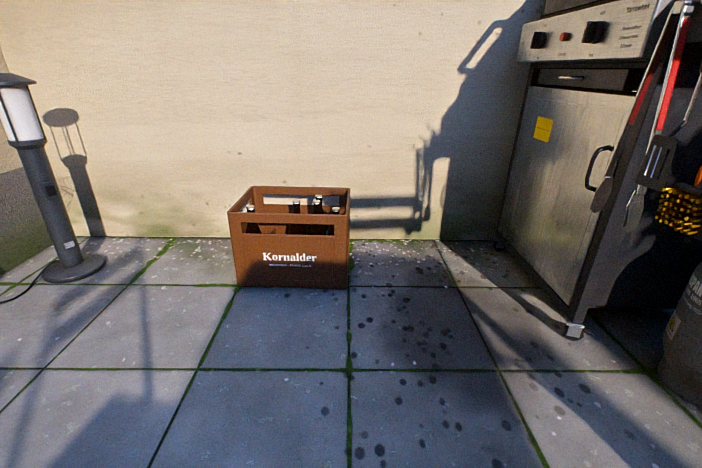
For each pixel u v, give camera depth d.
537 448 0.754
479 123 1.446
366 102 1.408
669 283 0.986
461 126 1.451
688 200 0.614
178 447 0.745
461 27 1.300
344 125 1.445
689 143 0.821
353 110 1.421
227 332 1.069
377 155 1.499
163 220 1.617
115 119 1.428
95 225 1.625
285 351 1.001
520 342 1.048
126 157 1.493
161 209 1.594
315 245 1.207
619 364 0.975
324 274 1.255
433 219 1.626
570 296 1.031
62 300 1.201
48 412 0.815
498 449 0.751
